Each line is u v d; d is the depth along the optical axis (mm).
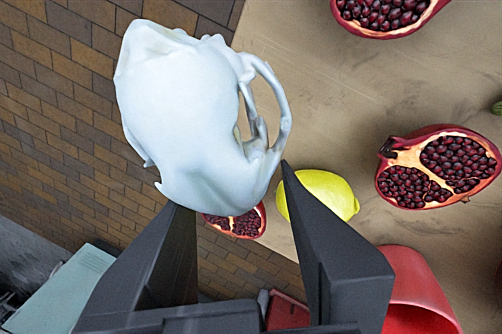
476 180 229
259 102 300
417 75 238
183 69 87
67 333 1771
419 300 272
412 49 229
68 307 1873
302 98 282
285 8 241
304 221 103
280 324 1794
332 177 288
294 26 246
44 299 1856
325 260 86
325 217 102
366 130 281
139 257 100
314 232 97
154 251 101
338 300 84
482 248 318
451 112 247
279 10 243
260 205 337
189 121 92
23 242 2986
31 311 1784
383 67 243
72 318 1837
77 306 1896
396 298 279
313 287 105
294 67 267
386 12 183
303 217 105
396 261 324
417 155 233
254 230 356
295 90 280
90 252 2190
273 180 358
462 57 221
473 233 310
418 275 303
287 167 136
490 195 279
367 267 82
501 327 382
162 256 103
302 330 76
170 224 114
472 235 312
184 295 120
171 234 114
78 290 1968
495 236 304
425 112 253
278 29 252
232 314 77
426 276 305
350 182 323
